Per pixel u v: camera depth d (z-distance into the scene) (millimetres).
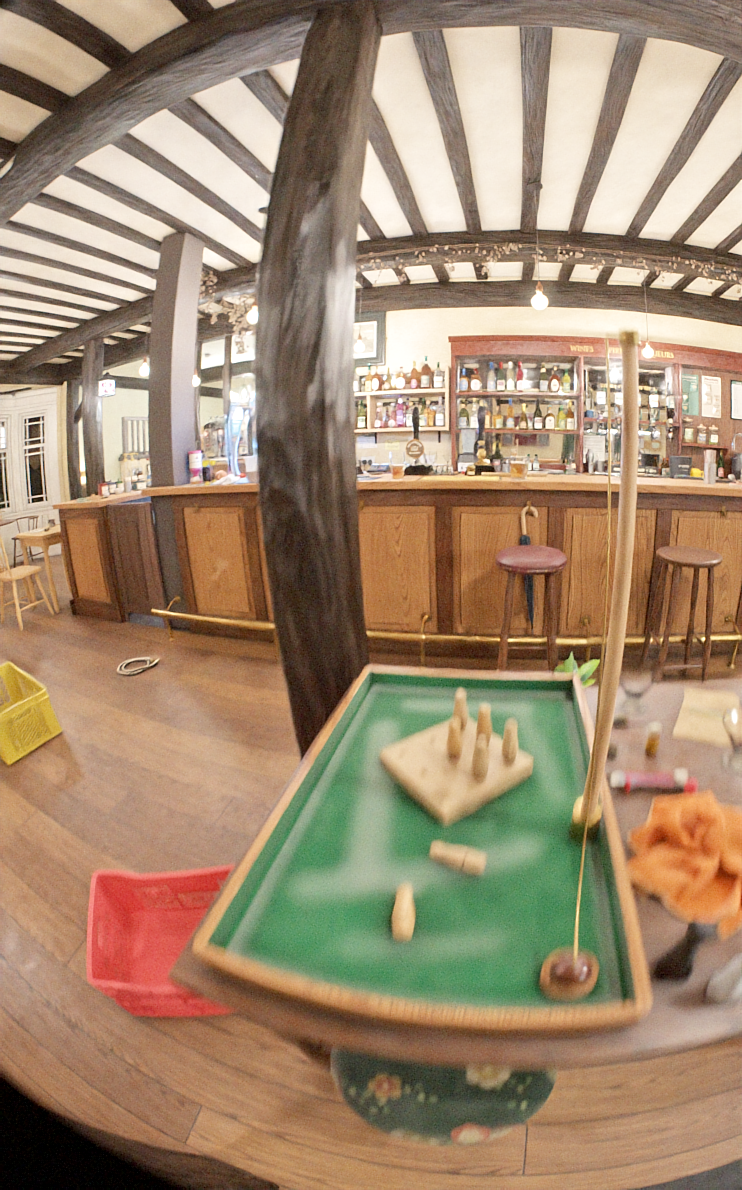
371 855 485
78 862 798
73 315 3020
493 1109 217
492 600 2539
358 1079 258
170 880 773
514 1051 219
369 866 465
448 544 2485
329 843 498
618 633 444
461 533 2471
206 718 1828
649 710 851
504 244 2899
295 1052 450
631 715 839
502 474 2559
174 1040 356
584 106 1370
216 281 3114
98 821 1017
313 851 479
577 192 2247
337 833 518
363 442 4391
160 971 550
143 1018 378
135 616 2977
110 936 536
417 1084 261
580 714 787
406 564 2536
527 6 623
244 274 3094
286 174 733
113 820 1052
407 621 2611
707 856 444
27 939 390
